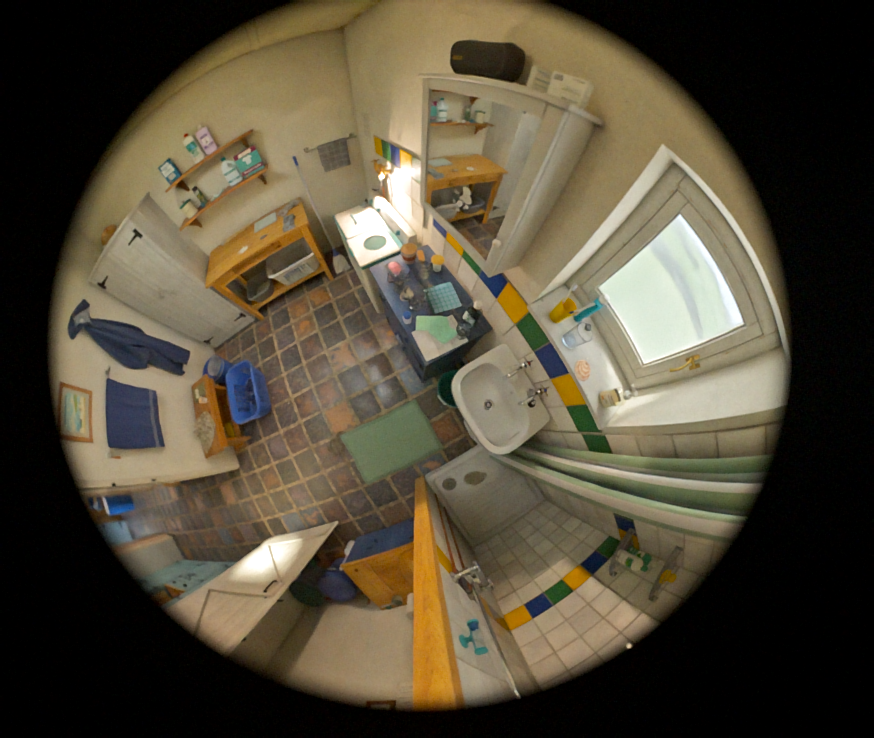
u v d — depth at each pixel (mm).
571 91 120
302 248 2011
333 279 2117
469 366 982
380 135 922
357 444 1593
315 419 1654
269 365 1798
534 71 129
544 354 779
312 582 878
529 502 1381
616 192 246
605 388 616
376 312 1998
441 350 1005
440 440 1629
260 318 1919
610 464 474
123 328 530
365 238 1331
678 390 345
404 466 1542
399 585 824
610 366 645
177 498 1097
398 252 1305
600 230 361
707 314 230
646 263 392
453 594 353
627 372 608
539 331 750
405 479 1513
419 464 1560
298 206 1391
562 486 579
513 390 961
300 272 1843
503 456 1183
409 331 1035
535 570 675
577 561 556
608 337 658
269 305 2024
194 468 891
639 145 128
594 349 668
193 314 1287
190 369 1335
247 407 1645
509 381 963
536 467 791
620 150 171
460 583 465
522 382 958
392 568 883
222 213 1078
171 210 677
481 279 957
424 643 138
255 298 1729
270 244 1270
